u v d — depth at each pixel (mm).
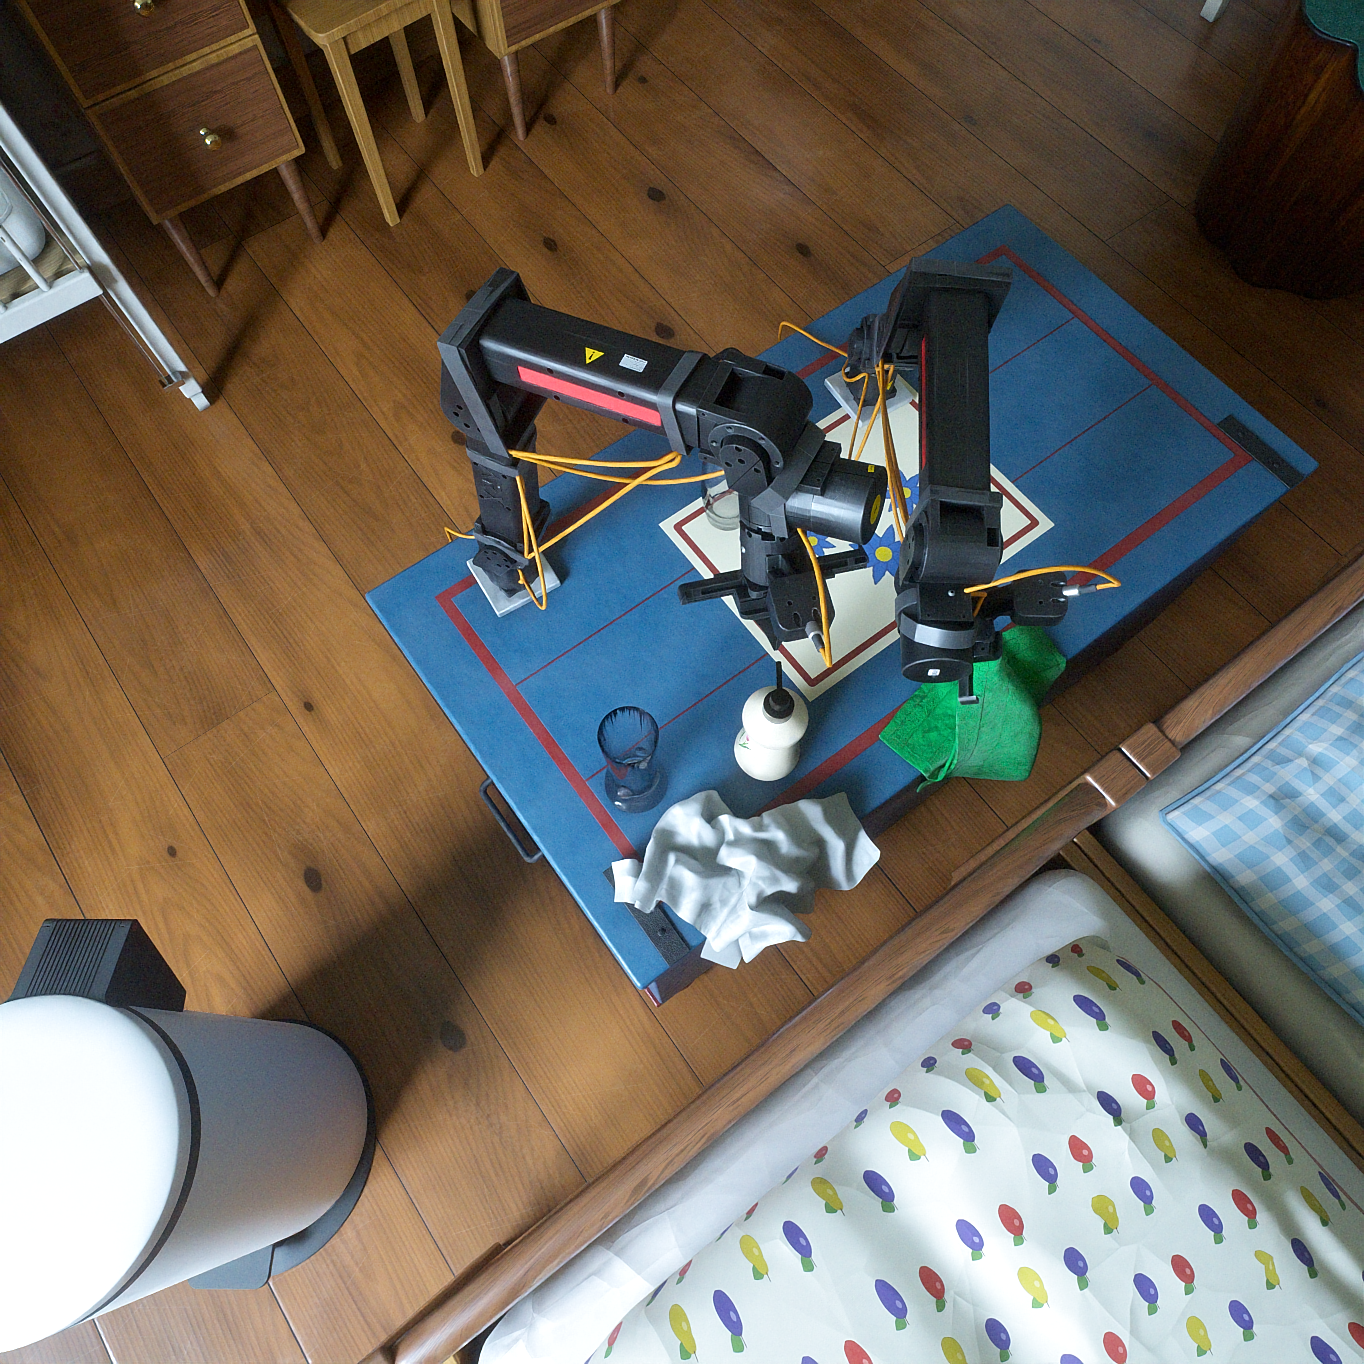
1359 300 2049
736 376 703
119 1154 887
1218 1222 740
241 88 1726
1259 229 1972
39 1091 906
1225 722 1209
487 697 1114
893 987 877
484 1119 1446
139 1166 885
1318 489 1869
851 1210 775
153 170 1740
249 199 2164
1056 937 1077
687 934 1012
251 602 1778
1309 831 1041
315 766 1657
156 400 1953
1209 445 1244
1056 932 1079
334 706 1699
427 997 1513
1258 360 1989
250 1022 1252
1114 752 1000
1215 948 1135
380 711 1696
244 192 2172
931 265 821
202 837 1610
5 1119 896
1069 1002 843
